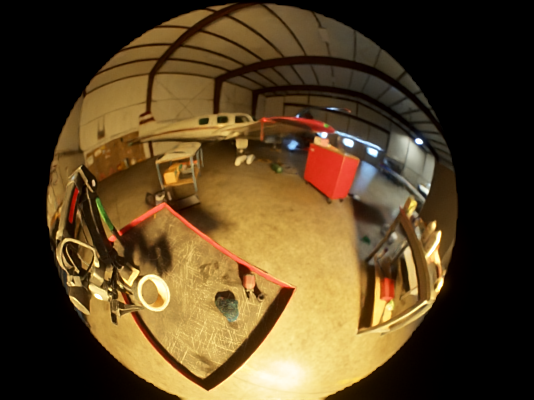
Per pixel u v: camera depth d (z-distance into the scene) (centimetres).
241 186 283.8
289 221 193.6
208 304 29.3
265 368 39.2
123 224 155.2
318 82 687.0
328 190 231.9
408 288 52.6
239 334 22.4
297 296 99.9
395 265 99.6
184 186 278.1
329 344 49.7
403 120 356.0
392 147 770.1
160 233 50.4
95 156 278.7
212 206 217.0
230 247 149.5
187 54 265.4
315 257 138.4
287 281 114.7
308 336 63.1
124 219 166.0
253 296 32.9
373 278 97.5
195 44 194.2
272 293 33.8
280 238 164.8
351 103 850.7
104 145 313.0
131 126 431.6
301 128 144.4
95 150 263.1
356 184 368.6
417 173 585.5
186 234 52.0
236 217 196.4
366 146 1015.9
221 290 33.9
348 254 137.1
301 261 134.8
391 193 365.3
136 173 387.0
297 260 136.2
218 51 318.9
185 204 210.9
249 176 334.6
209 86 732.8
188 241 49.0
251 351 18.0
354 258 130.2
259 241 159.7
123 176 375.5
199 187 274.6
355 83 436.8
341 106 954.1
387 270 84.2
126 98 280.8
